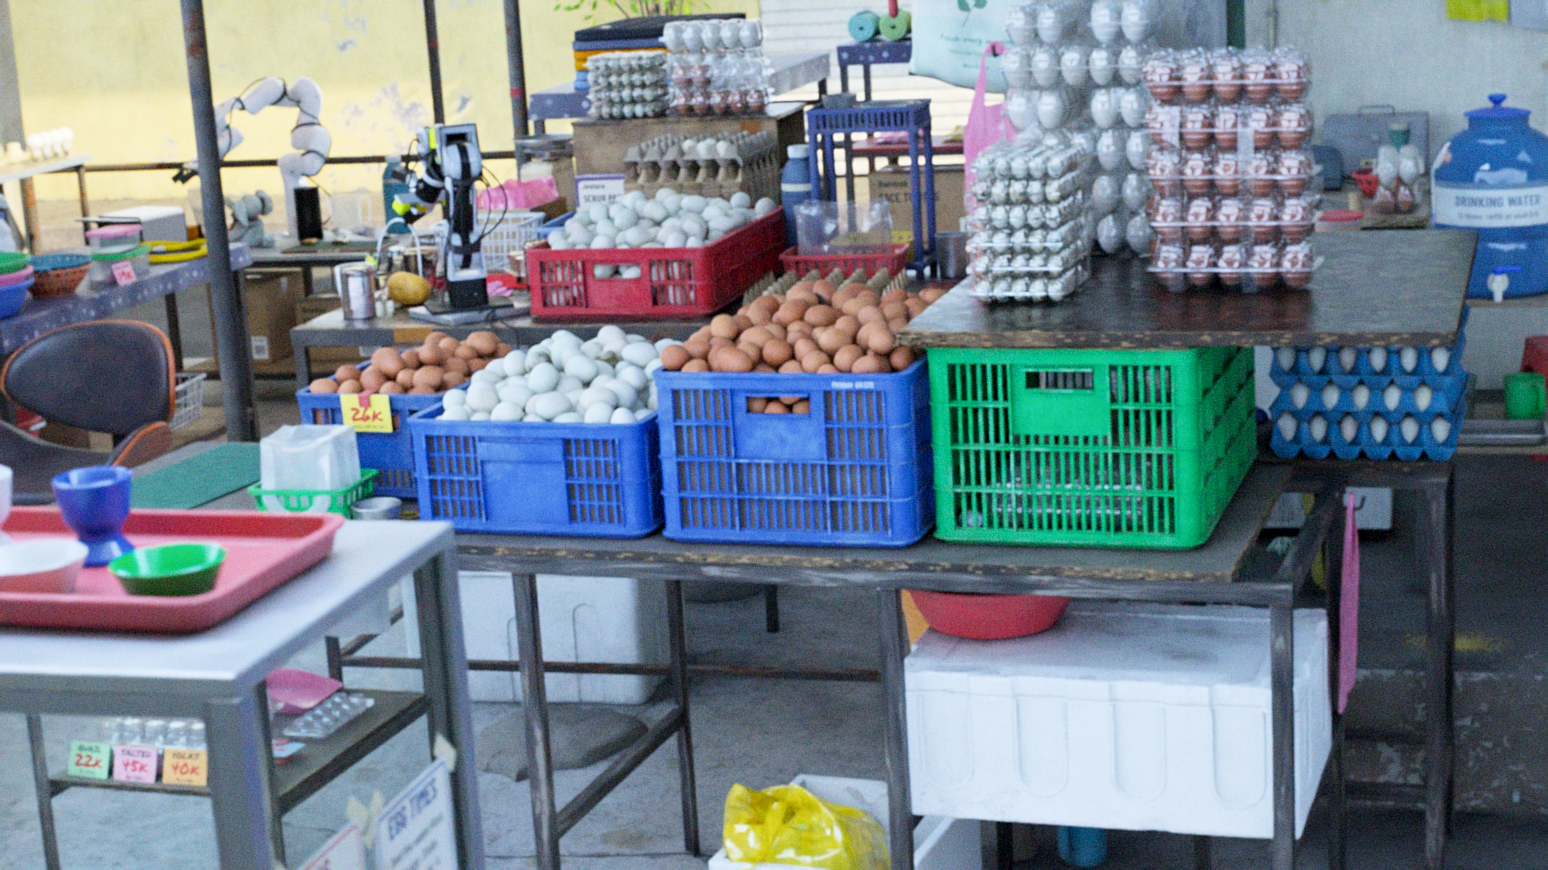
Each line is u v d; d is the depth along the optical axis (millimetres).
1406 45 6683
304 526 1549
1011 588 3712
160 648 1365
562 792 5077
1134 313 3782
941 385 3774
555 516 4010
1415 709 4651
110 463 5916
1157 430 3983
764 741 5303
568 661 5588
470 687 5662
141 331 6246
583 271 5274
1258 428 4456
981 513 3938
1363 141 6589
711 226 5378
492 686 5644
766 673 5297
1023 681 3806
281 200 14193
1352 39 6715
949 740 3868
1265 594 3585
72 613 1402
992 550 3785
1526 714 4598
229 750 1322
